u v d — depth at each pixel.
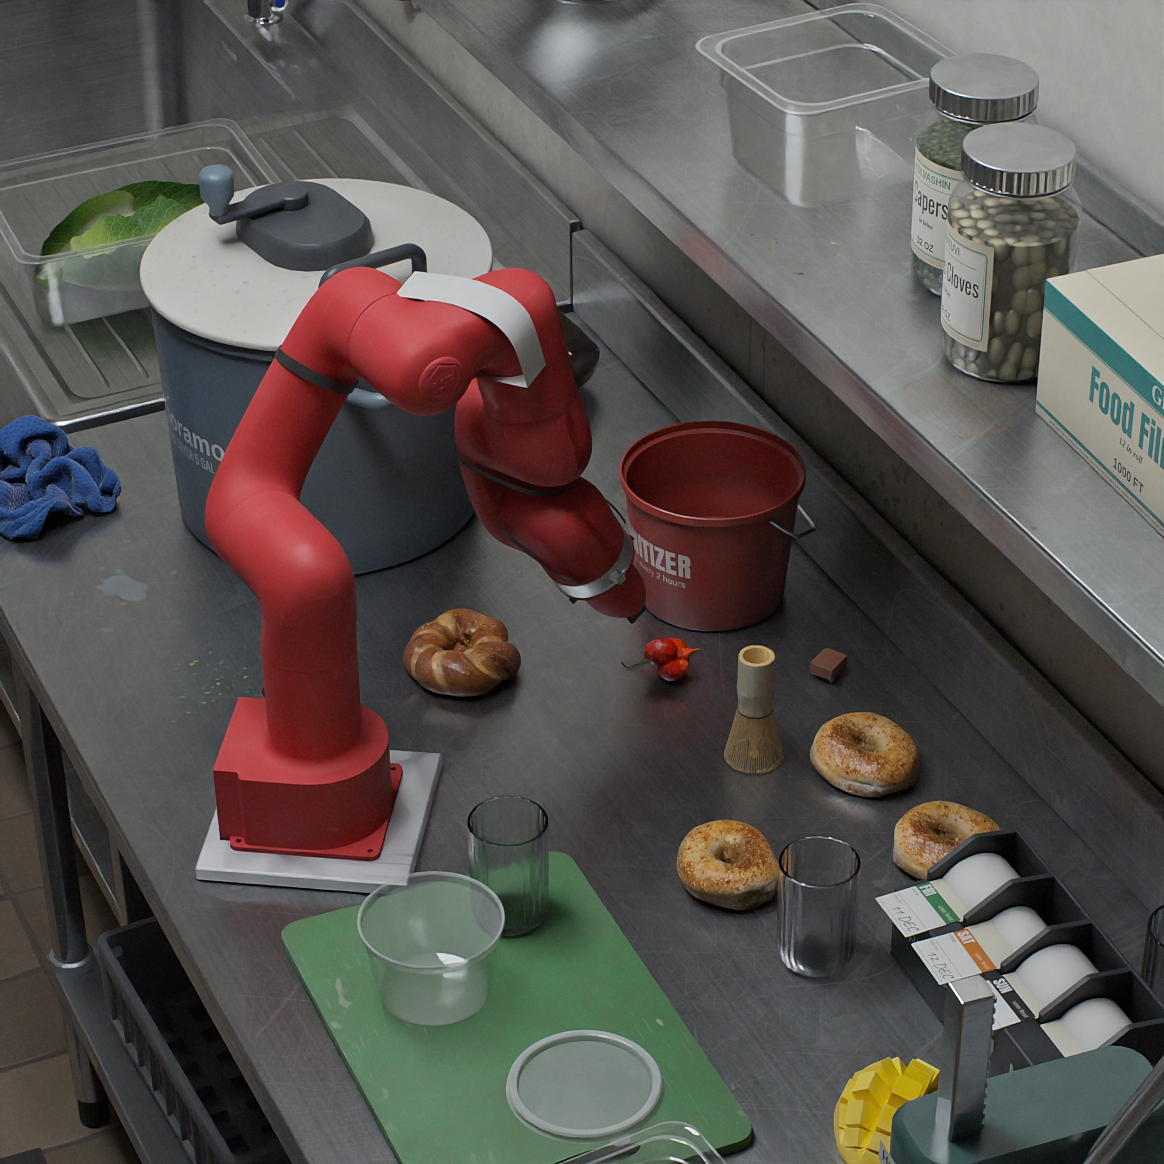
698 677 2.815
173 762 2.716
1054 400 2.086
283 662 2.504
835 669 2.800
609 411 3.208
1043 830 2.624
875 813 2.647
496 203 3.539
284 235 2.881
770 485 2.922
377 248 2.910
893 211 2.368
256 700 2.640
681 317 3.180
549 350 2.477
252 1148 3.206
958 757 2.711
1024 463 2.061
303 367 2.516
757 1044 2.406
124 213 3.522
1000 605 2.695
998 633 2.695
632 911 2.542
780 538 2.837
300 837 2.575
